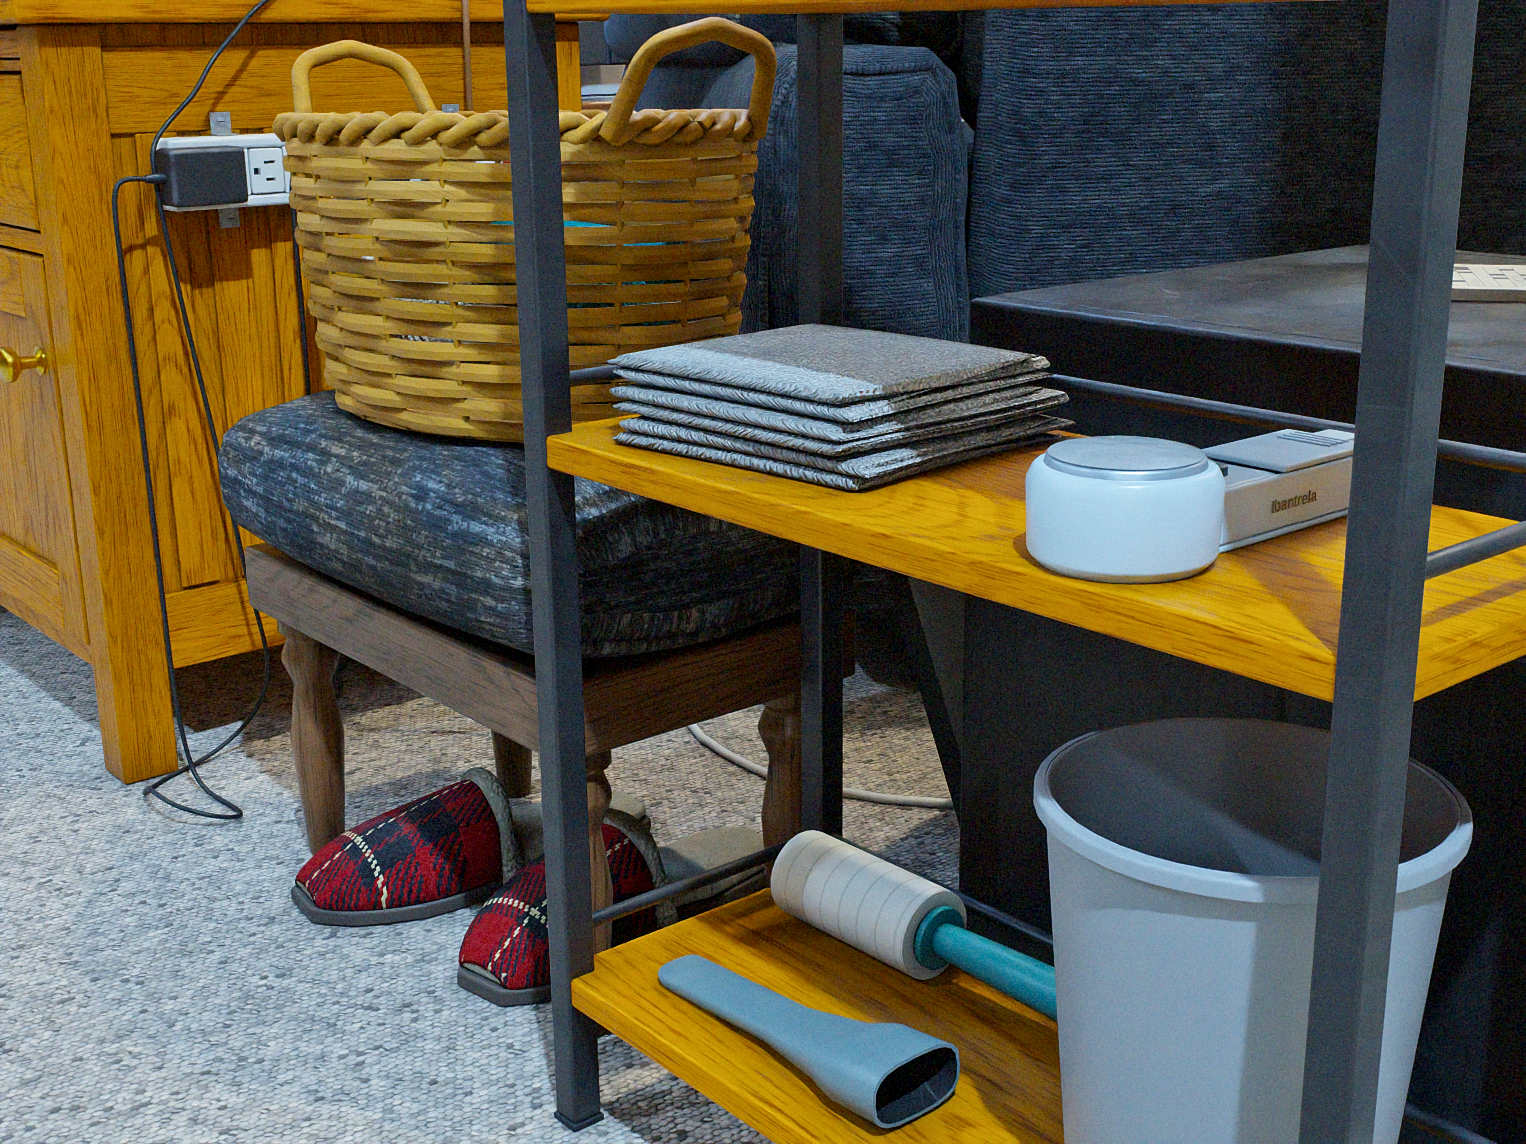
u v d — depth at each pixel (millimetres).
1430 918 664
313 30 1419
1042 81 1426
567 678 910
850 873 968
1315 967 578
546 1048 1058
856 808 1383
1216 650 588
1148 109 1455
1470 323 855
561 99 1567
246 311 1427
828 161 951
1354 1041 573
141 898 1249
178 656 1449
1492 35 1496
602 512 971
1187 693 893
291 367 1461
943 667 1092
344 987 1128
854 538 714
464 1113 994
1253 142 1488
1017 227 1478
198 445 1424
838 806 1057
